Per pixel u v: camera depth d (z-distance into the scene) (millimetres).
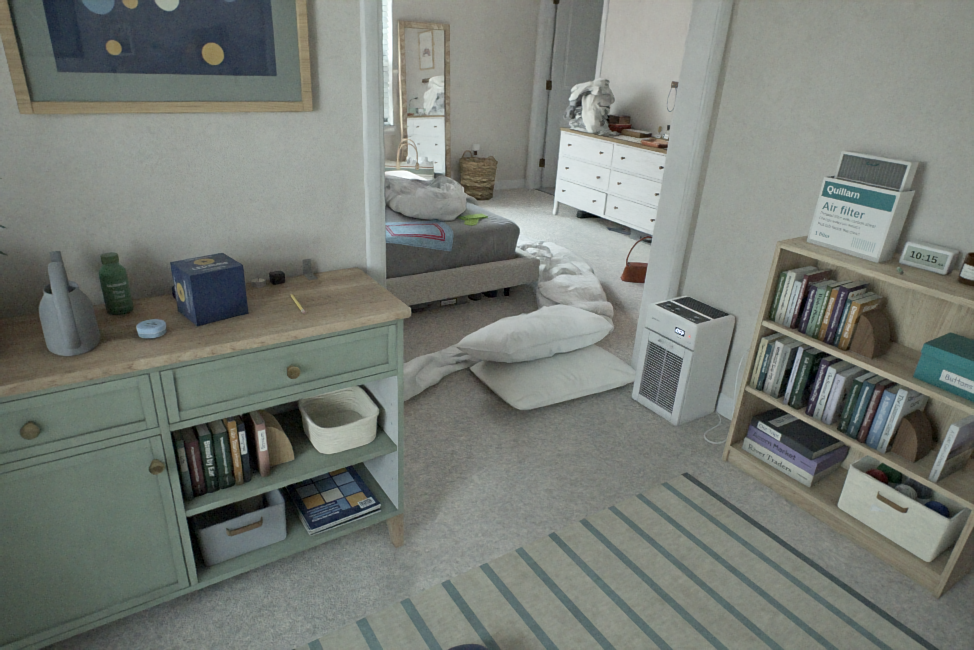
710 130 2520
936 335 1977
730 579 1892
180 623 1656
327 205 1769
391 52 5482
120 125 1432
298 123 1643
